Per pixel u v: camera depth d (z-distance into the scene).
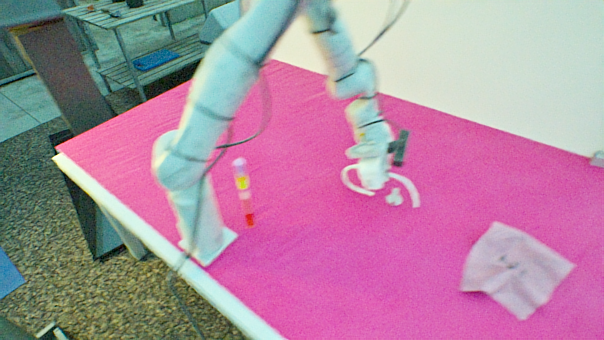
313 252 0.799
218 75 0.494
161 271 1.596
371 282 0.736
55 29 1.128
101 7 2.512
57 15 1.023
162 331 1.382
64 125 2.598
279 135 1.169
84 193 1.938
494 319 0.668
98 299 1.496
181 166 0.574
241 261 0.784
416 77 1.251
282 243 0.821
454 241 0.813
